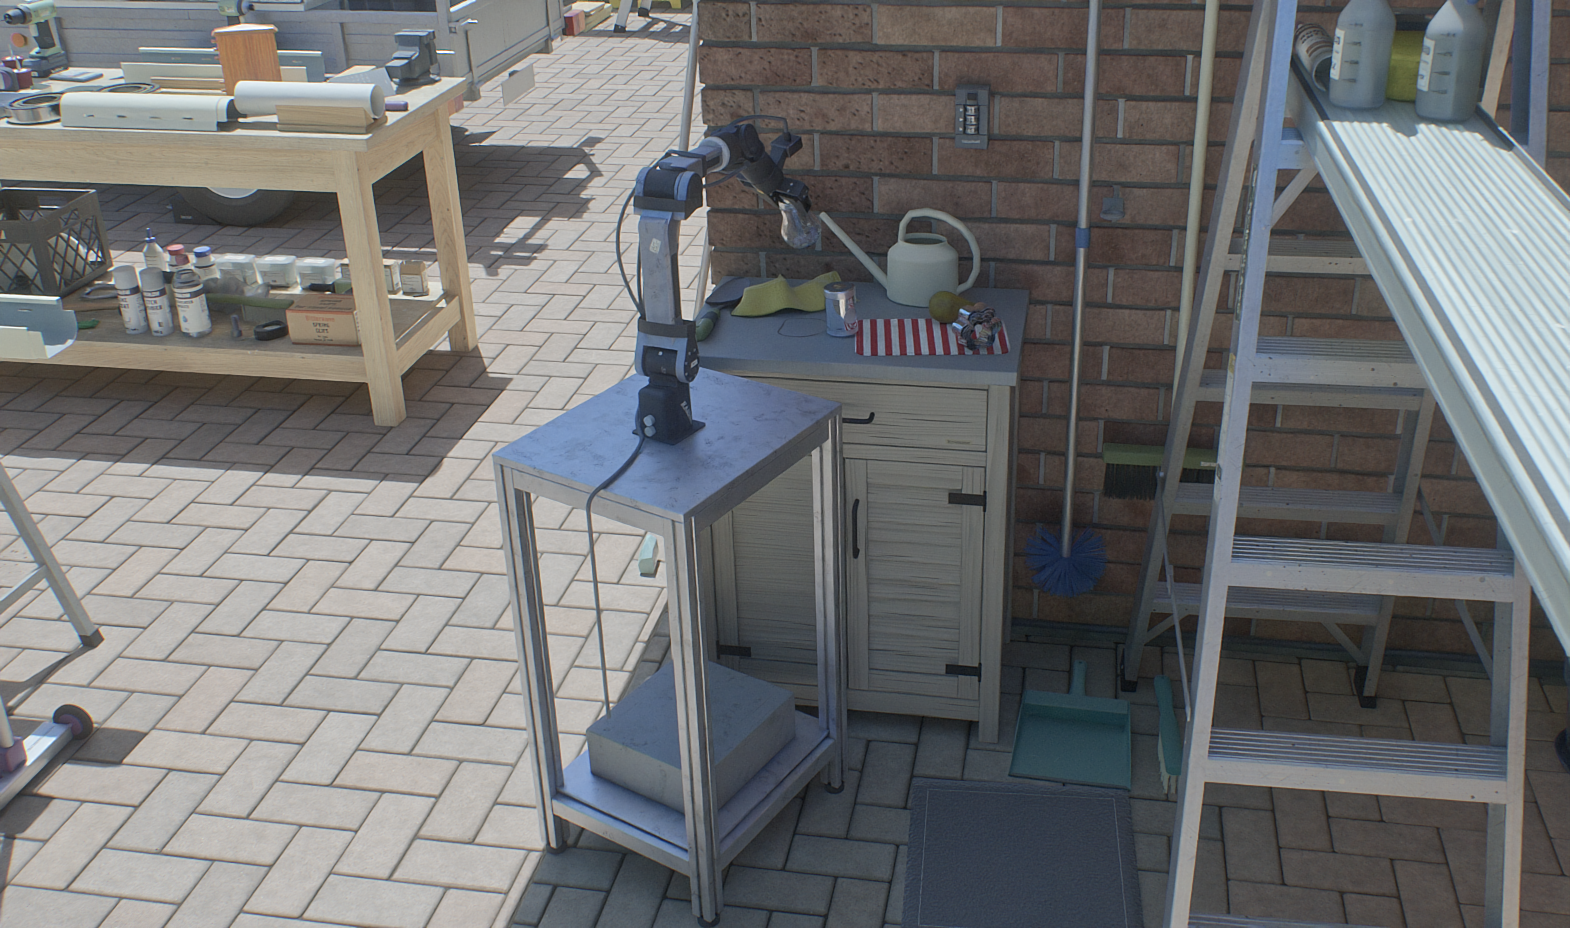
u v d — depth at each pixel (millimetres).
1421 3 2735
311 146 4104
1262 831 2842
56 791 3002
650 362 2475
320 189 4200
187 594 3652
